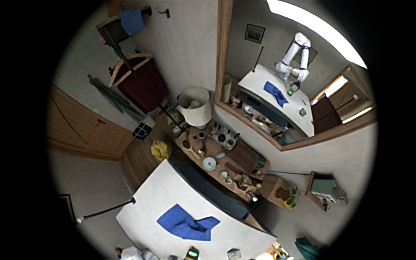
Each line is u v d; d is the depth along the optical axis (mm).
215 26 140
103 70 326
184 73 490
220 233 289
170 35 236
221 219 348
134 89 544
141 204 354
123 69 341
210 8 82
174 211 365
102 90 416
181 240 243
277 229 312
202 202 410
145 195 397
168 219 328
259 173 486
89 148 464
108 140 862
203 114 442
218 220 343
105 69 344
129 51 472
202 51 264
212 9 84
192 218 342
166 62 490
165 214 345
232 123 620
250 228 288
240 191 496
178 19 141
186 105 561
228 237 266
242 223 320
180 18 135
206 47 236
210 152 658
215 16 106
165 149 916
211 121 773
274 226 376
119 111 808
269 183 745
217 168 605
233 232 287
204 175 1259
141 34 270
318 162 186
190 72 444
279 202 529
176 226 288
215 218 351
